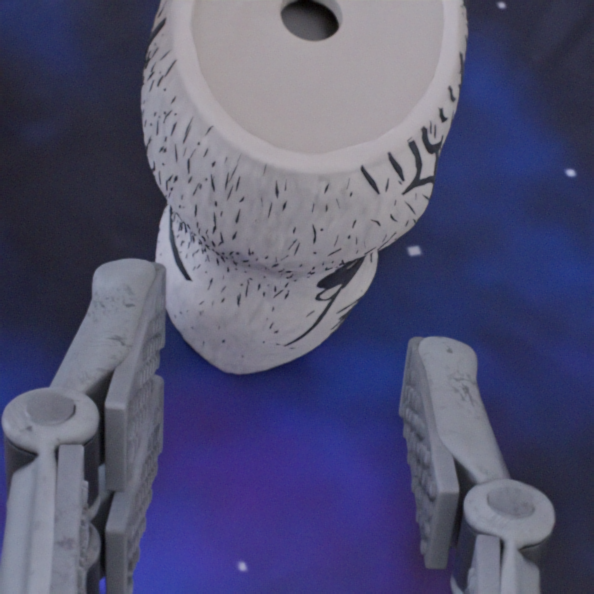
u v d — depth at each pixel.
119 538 0.214
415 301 0.397
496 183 0.418
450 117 0.263
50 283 0.382
